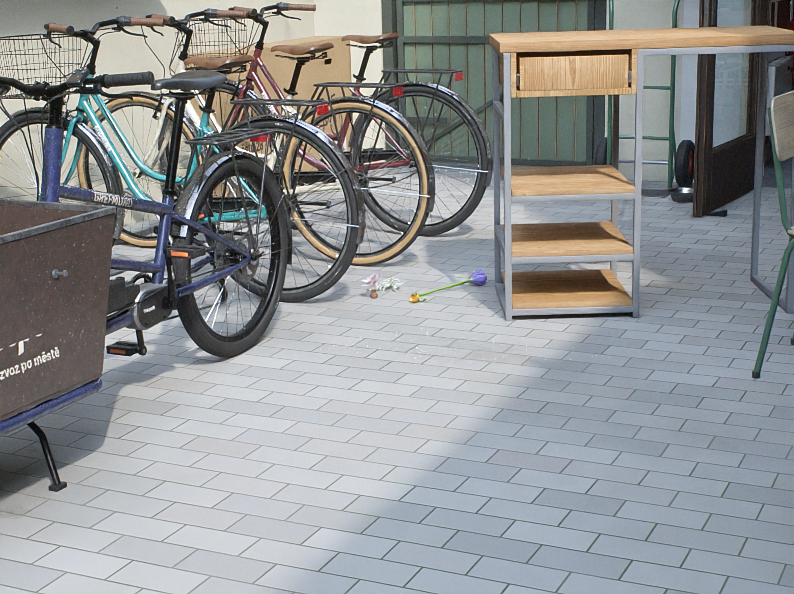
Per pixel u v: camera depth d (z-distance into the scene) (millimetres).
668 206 6814
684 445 3567
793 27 8241
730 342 4473
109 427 3820
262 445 3648
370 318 4882
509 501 3236
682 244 5946
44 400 3215
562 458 3498
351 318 4888
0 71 5785
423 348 4496
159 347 4589
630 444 3584
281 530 3107
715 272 5426
